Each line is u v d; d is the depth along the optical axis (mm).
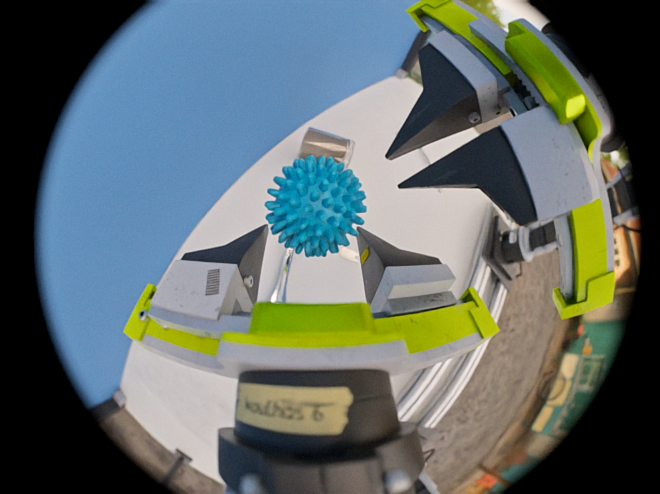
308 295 304
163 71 65
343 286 318
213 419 194
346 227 99
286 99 267
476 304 75
